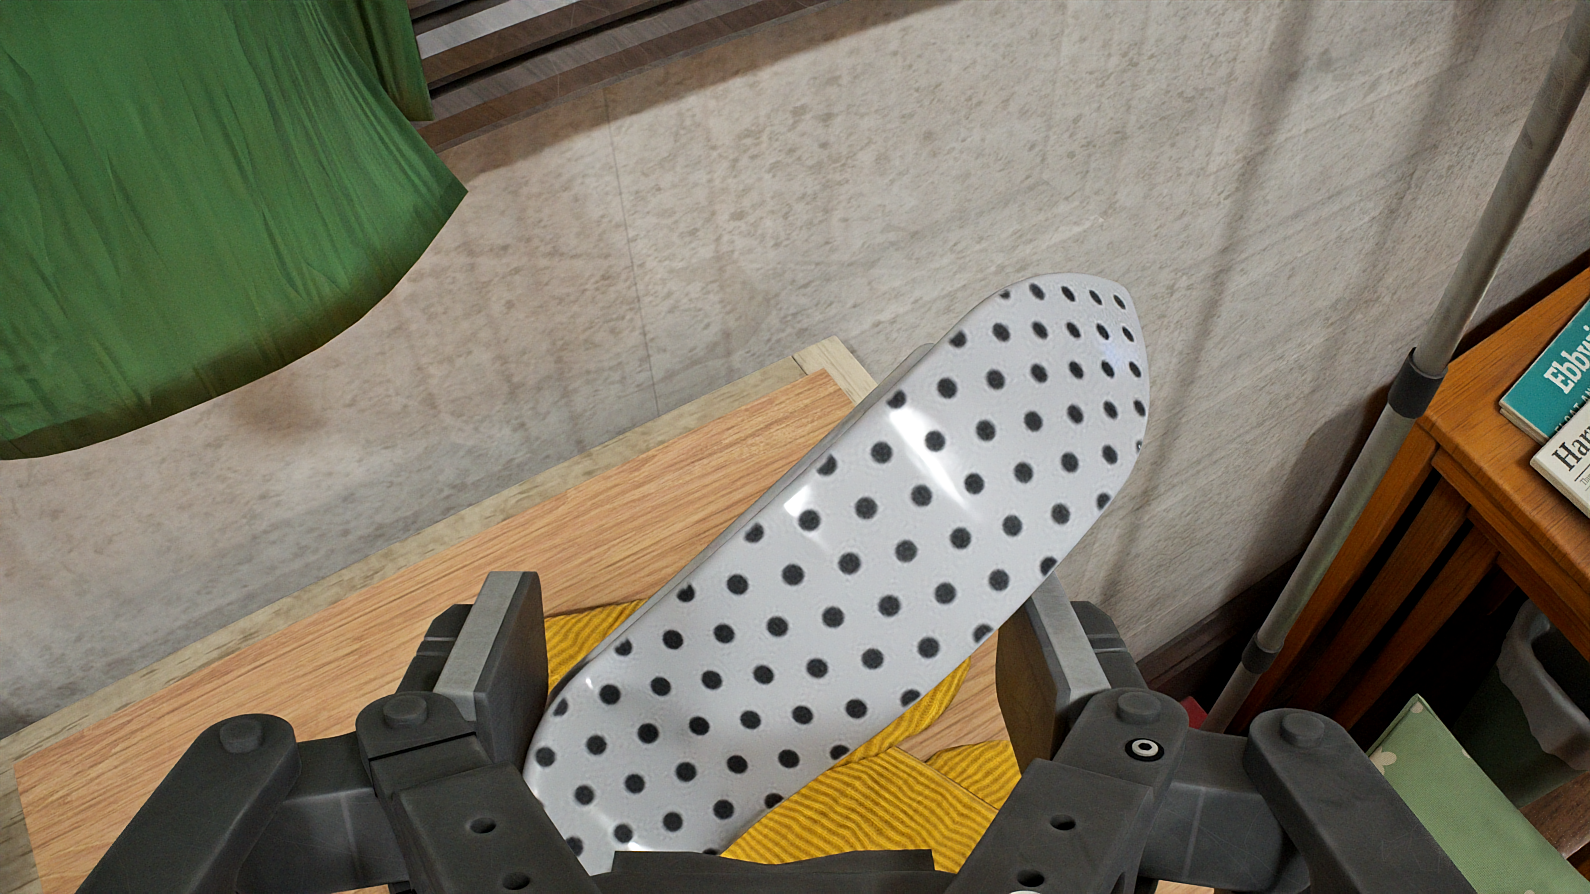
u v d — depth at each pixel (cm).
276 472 36.1
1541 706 93.5
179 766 12.2
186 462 33.7
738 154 37.3
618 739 16.1
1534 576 78.4
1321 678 106.6
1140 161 49.4
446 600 36.2
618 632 17.6
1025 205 47.3
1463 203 73.1
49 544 32.7
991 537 15.4
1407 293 78.5
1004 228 47.7
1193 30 44.8
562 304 37.9
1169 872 13.4
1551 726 92.9
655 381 43.0
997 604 15.4
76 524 32.8
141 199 16.9
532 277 36.4
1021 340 16.2
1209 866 13.2
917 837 31.0
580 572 36.7
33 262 16.6
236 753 12.5
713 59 34.1
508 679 15.4
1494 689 100.6
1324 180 59.7
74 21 14.4
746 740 16.0
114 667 37.8
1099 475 16.0
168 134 16.4
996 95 41.7
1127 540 80.9
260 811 11.9
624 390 42.5
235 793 11.8
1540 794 102.6
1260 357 71.4
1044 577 15.6
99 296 17.7
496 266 35.3
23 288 16.9
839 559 15.2
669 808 16.2
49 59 14.6
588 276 37.6
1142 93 46.0
